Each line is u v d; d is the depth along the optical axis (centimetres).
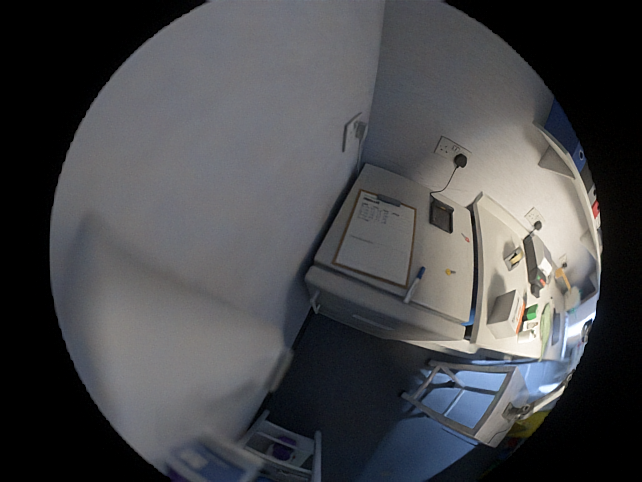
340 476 50.2
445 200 62.1
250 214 19.8
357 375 101.6
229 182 14.3
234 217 17.2
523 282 39.6
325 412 87.7
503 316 28.7
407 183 64.8
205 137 9.2
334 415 86.4
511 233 50.8
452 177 57.5
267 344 14.9
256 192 19.0
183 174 9.1
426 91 33.9
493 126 28.3
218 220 15.0
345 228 53.2
